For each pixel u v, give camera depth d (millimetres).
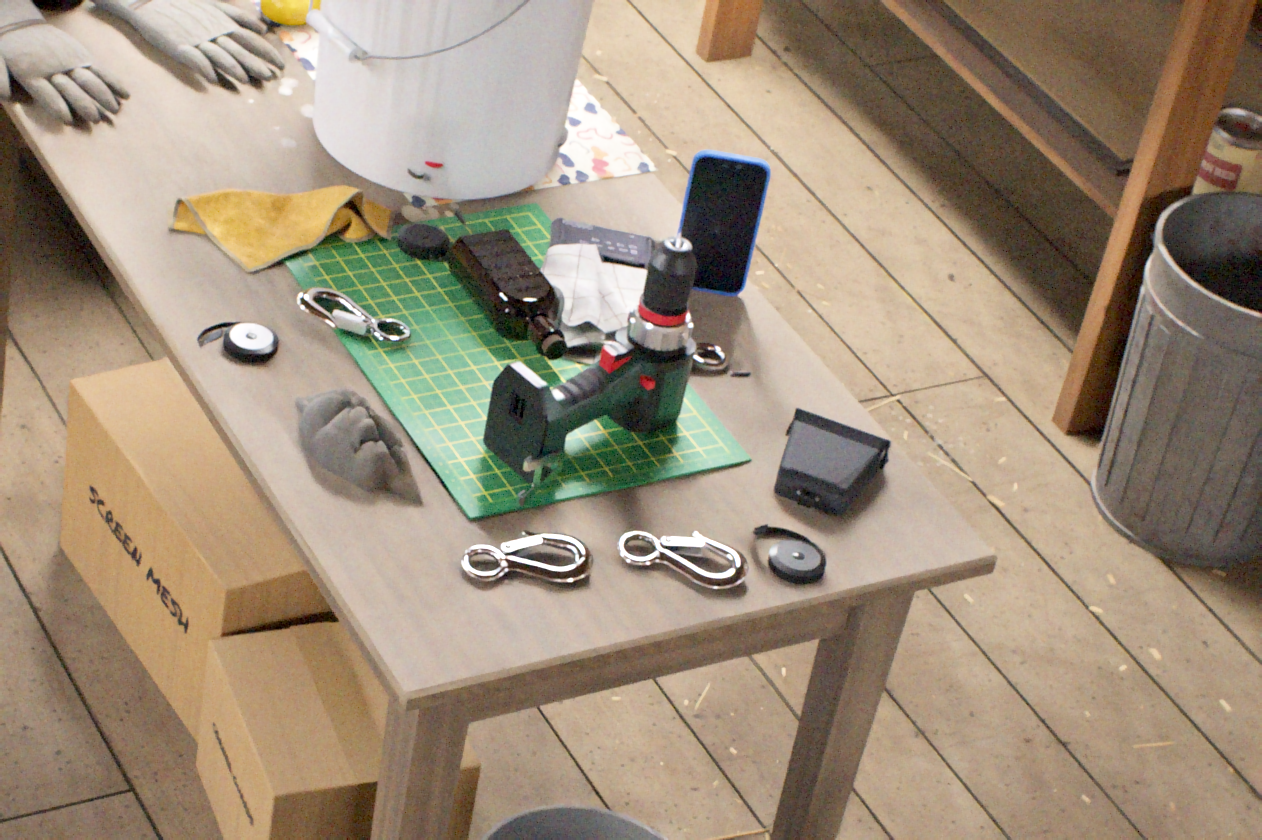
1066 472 4220
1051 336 4481
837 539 2778
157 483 3503
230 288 2952
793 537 2771
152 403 3619
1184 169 4035
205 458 3552
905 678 3829
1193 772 3767
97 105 3175
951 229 4674
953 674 3849
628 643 2627
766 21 5103
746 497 2808
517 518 2736
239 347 2859
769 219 4624
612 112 4805
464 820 3350
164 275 2953
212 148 3142
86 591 3739
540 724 3667
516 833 3201
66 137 3119
